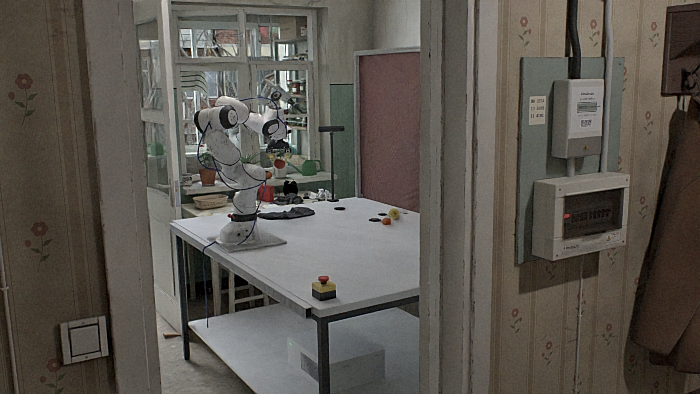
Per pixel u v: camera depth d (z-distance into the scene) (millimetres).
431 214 1828
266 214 3869
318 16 5539
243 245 3224
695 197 1974
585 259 1967
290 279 2708
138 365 1316
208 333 3827
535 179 1796
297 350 3292
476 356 1785
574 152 1773
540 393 1956
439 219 1780
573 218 1802
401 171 4067
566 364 1996
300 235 3455
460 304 1758
